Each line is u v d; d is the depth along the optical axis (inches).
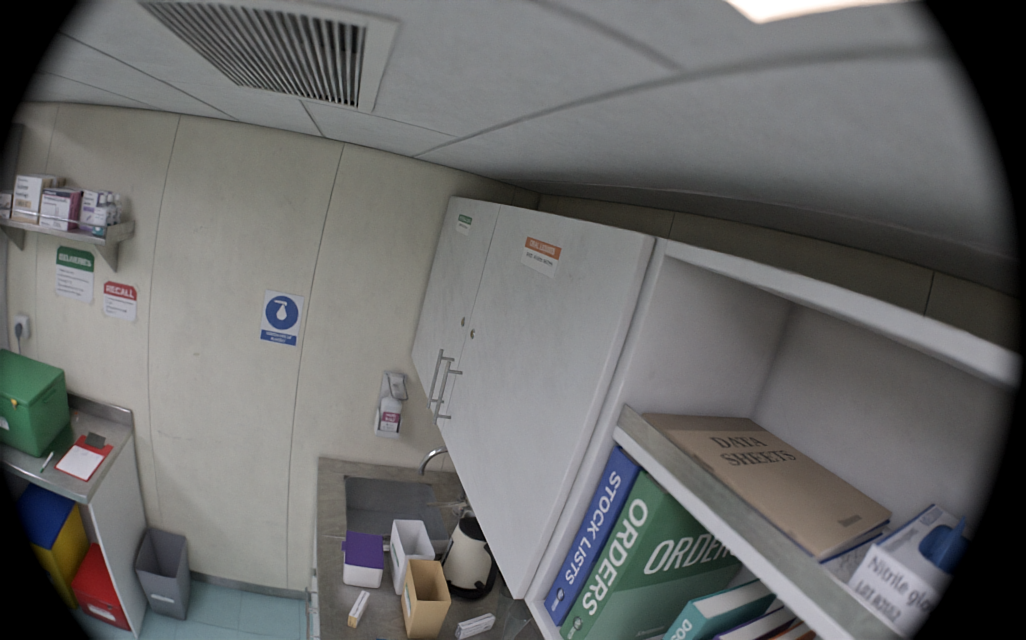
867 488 17.26
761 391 25.94
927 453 14.38
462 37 11.55
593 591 20.89
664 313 21.67
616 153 22.42
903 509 14.76
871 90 6.10
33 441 35.00
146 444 55.53
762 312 24.07
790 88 7.97
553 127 20.74
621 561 19.68
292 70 18.35
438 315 54.63
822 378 21.88
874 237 16.75
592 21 8.92
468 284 45.70
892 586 8.20
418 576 42.41
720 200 25.13
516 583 25.56
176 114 46.32
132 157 45.50
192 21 11.22
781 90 8.29
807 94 7.82
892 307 9.87
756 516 13.47
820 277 23.40
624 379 21.96
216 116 46.23
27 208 34.40
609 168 27.62
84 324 48.05
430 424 69.45
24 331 42.48
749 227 29.59
